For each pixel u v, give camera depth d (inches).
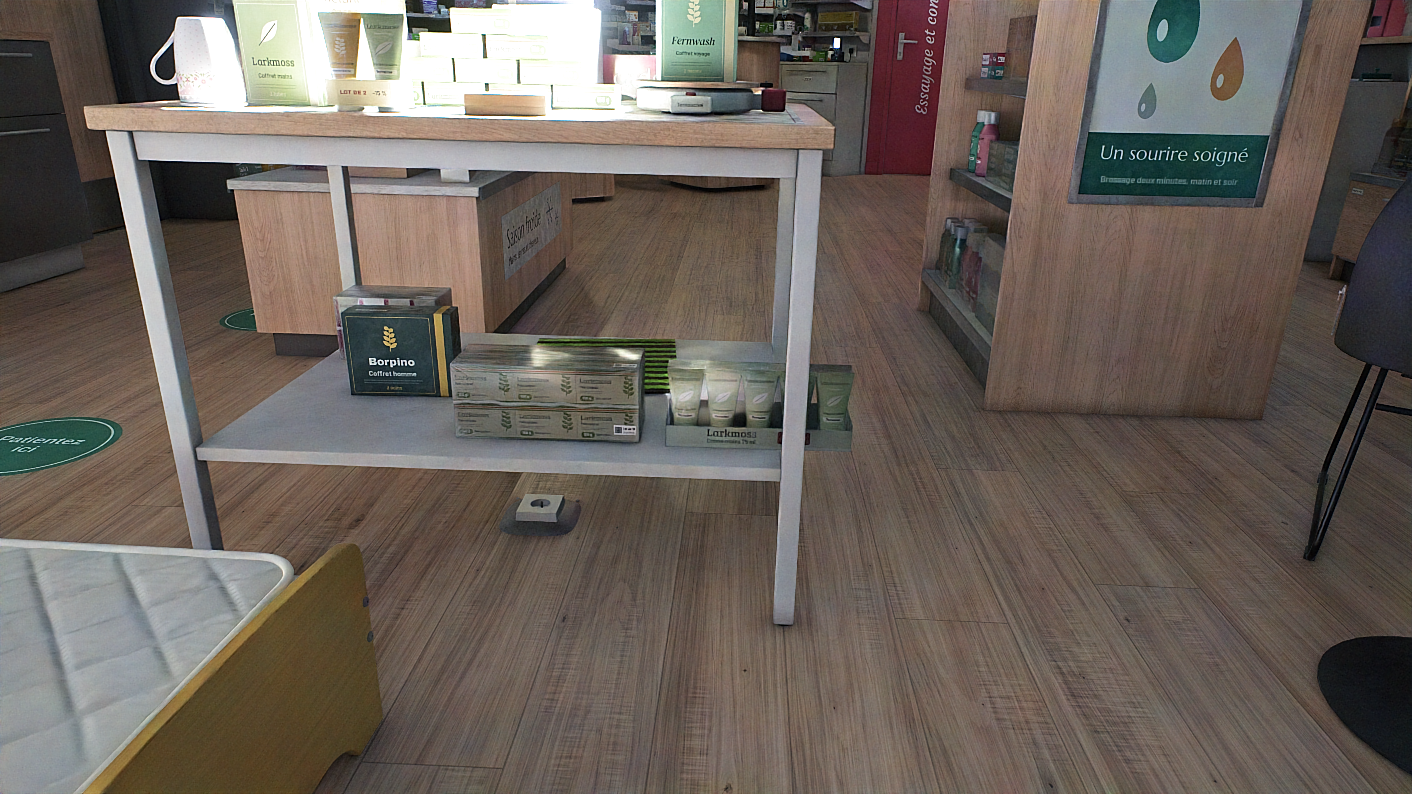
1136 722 49.30
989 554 65.92
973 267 108.26
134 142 48.33
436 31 270.68
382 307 62.93
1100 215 86.19
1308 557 64.92
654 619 57.37
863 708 49.85
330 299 101.99
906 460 81.36
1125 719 49.51
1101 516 71.93
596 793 43.70
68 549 44.43
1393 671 53.23
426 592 59.76
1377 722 49.09
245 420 58.73
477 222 98.19
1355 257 149.77
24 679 35.06
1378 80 165.00
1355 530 70.67
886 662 53.73
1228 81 81.54
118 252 157.65
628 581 61.49
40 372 98.77
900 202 236.26
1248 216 85.63
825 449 55.86
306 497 72.24
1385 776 46.02
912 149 292.60
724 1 52.88
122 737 32.32
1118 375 91.67
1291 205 85.12
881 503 73.24
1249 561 65.82
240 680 34.79
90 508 69.86
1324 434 89.34
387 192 97.06
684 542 66.64
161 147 48.33
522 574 62.07
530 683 51.27
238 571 42.58
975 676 52.68
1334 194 167.31
